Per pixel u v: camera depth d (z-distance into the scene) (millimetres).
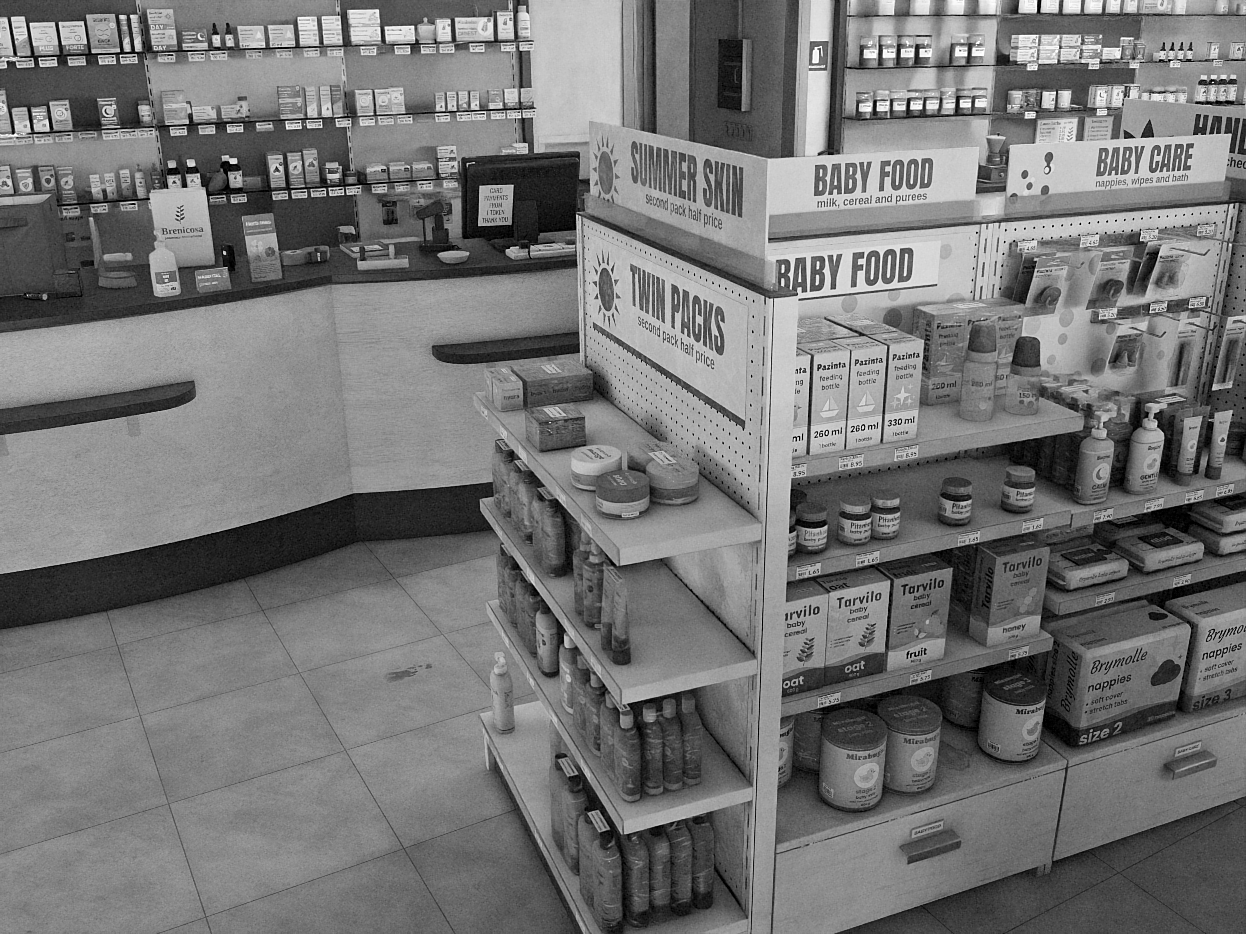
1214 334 2770
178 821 2792
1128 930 2416
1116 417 2415
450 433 4167
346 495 4190
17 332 3398
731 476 2043
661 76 8416
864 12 6176
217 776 2959
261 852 2686
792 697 2234
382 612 3770
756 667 2046
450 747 3069
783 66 6468
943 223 2393
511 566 2667
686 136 8649
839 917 2345
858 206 2309
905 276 2391
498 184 4135
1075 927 2428
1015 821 2450
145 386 3617
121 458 3648
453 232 5792
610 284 2462
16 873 2620
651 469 2026
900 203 2342
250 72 5204
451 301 4001
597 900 2208
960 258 2427
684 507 2012
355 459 4143
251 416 3843
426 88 5511
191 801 2864
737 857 2269
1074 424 2251
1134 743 2512
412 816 2805
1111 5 6528
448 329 4033
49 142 4768
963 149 2355
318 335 3925
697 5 7335
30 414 3396
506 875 2607
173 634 3648
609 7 5695
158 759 3029
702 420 2124
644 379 2362
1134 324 2550
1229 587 2648
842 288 2344
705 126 7484
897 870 2362
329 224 5557
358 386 4048
